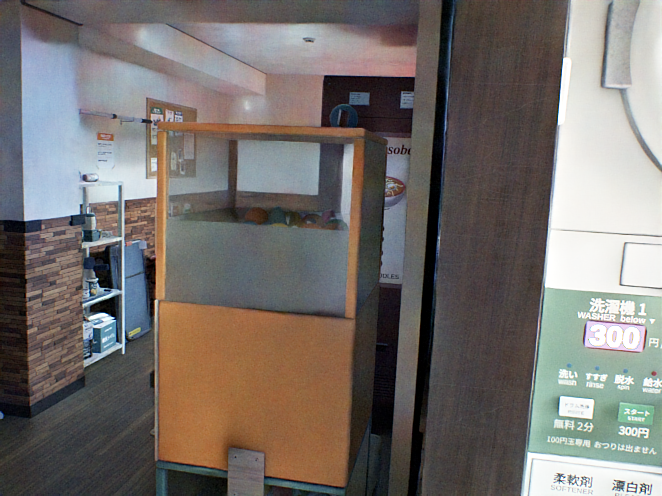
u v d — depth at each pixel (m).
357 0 2.484
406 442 0.967
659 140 0.837
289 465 0.941
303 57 5.256
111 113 4.260
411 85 2.928
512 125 0.713
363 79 2.968
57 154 3.089
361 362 1.003
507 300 0.740
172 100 5.167
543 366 0.945
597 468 0.947
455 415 0.771
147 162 4.788
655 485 0.932
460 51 0.713
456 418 0.772
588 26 0.870
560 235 0.915
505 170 0.721
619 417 0.929
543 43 0.694
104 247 4.287
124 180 4.501
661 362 0.911
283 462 0.942
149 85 4.759
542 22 0.691
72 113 3.185
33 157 2.911
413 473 1.205
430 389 0.773
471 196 0.732
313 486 0.938
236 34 4.403
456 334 0.758
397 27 3.938
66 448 2.727
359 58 5.173
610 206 0.896
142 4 2.705
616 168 0.888
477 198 0.731
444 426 0.776
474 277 0.744
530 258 0.728
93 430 2.921
